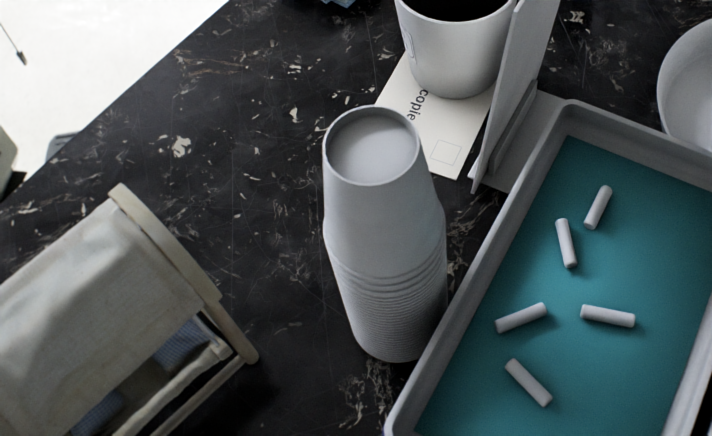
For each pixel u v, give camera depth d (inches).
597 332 21.99
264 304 25.58
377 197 16.92
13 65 84.01
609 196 24.28
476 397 20.95
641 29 32.54
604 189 24.31
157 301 20.08
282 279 26.11
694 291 22.67
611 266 23.18
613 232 23.84
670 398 20.84
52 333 18.64
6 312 18.82
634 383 21.11
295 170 28.63
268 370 24.28
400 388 23.95
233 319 25.27
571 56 31.70
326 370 24.28
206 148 29.22
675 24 32.70
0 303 18.96
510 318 21.88
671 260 23.27
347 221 17.87
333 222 18.44
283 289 25.90
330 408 23.58
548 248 23.55
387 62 31.59
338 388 23.95
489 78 29.96
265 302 25.63
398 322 21.67
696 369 21.28
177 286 20.15
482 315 22.33
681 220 24.05
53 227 27.25
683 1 33.48
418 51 28.42
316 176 28.48
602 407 20.74
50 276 19.43
